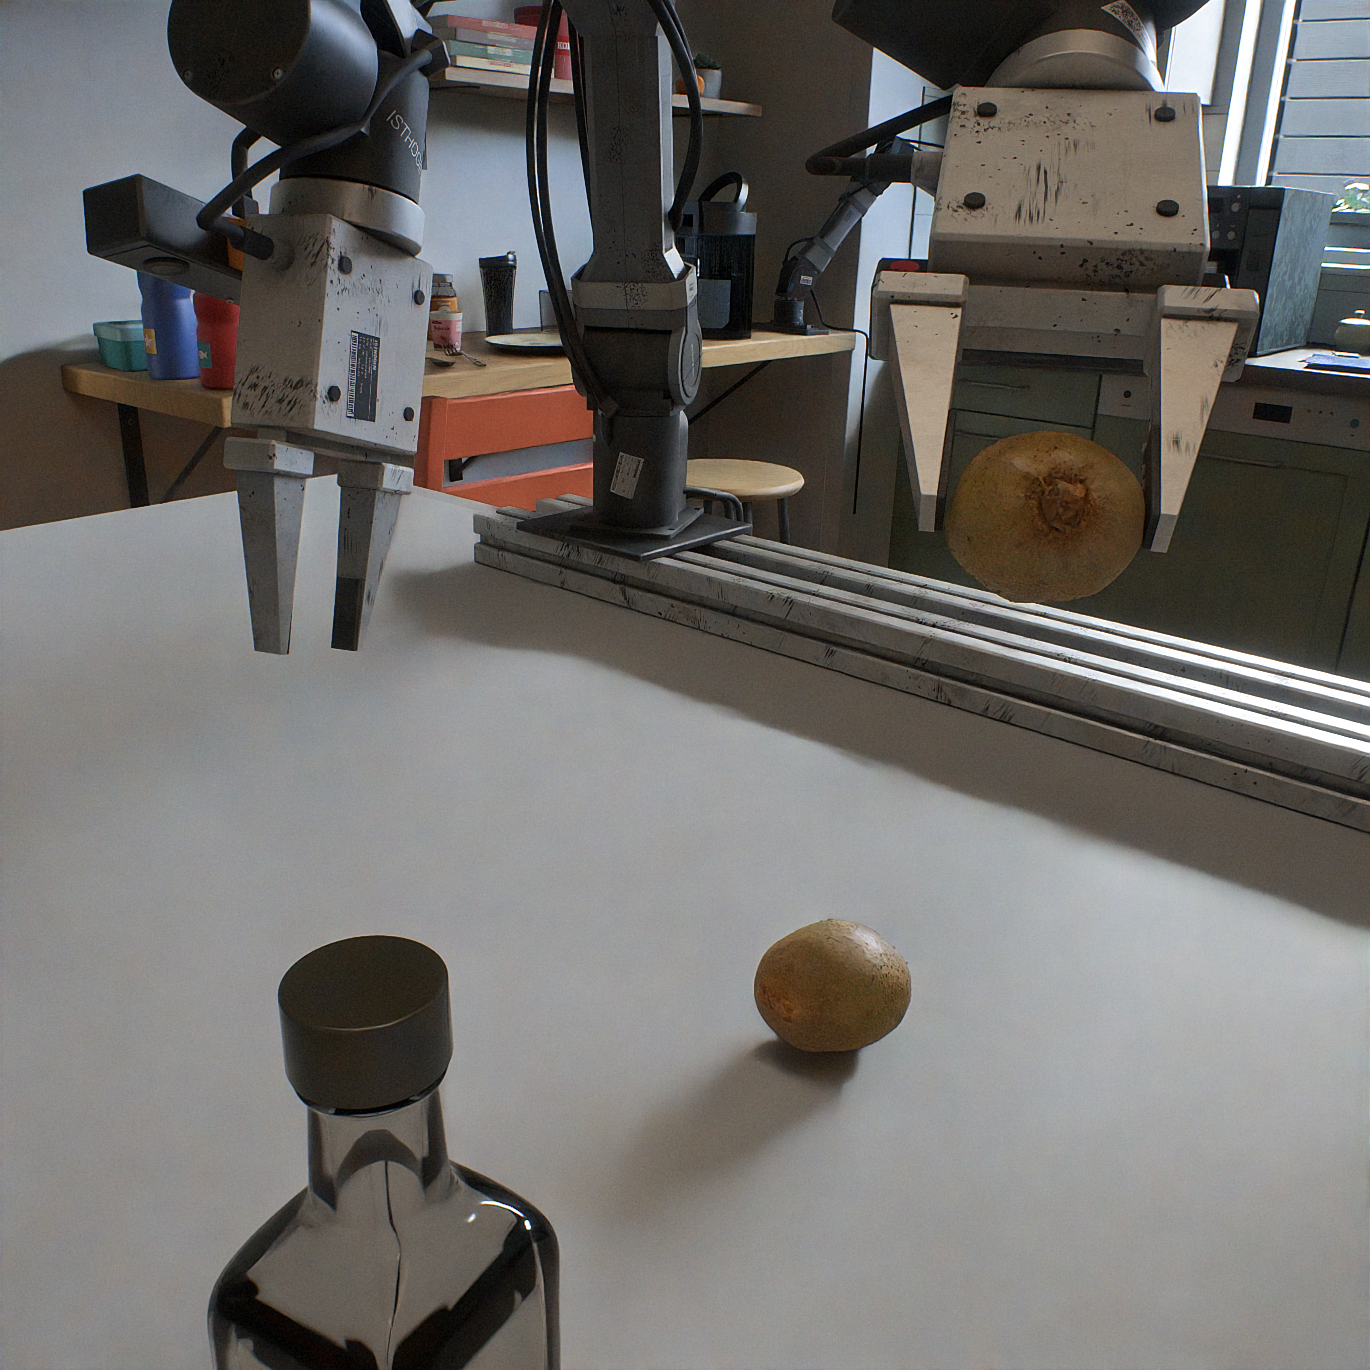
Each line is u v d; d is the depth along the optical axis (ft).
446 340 7.055
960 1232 1.149
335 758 2.084
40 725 2.174
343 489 1.758
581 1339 1.028
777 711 2.334
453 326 7.037
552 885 1.719
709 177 9.605
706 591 2.714
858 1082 1.347
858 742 2.209
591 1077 1.343
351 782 2.000
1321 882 1.782
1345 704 2.106
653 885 1.727
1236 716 2.025
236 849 1.785
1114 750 2.176
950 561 10.129
